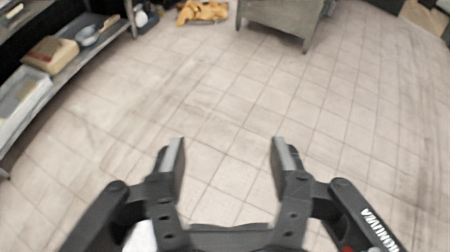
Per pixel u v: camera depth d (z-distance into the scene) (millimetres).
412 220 1340
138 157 1400
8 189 1189
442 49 2573
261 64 1878
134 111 1559
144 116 1546
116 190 106
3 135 1102
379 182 1456
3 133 1098
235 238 89
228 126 1559
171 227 84
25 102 1193
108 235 94
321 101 1743
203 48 1923
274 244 79
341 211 114
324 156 1513
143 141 1455
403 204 1391
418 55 2328
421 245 1258
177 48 1904
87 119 1500
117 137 1453
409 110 1823
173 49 1895
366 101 1802
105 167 1348
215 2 2135
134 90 1649
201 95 1667
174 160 128
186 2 2158
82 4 1807
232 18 2192
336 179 115
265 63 1888
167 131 1504
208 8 2187
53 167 1307
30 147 1353
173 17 2145
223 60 1864
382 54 2188
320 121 1648
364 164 1512
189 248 75
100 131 1463
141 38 1954
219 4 2258
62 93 1598
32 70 1329
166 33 2004
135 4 1956
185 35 2001
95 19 1775
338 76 1908
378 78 1973
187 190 1332
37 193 1212
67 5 1658
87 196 1250
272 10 1785
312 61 1965
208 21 2081
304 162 1480
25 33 1401
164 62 1810
